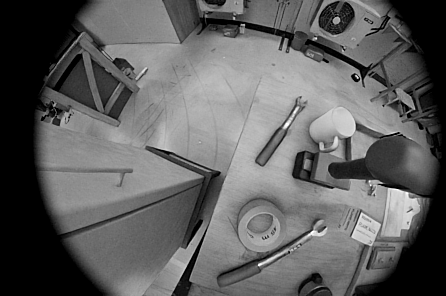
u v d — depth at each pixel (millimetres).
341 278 198
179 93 1394
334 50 1477
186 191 472
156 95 1397
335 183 194
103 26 1337
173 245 467
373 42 1025
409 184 60
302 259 226
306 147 302
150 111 1336
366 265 188
